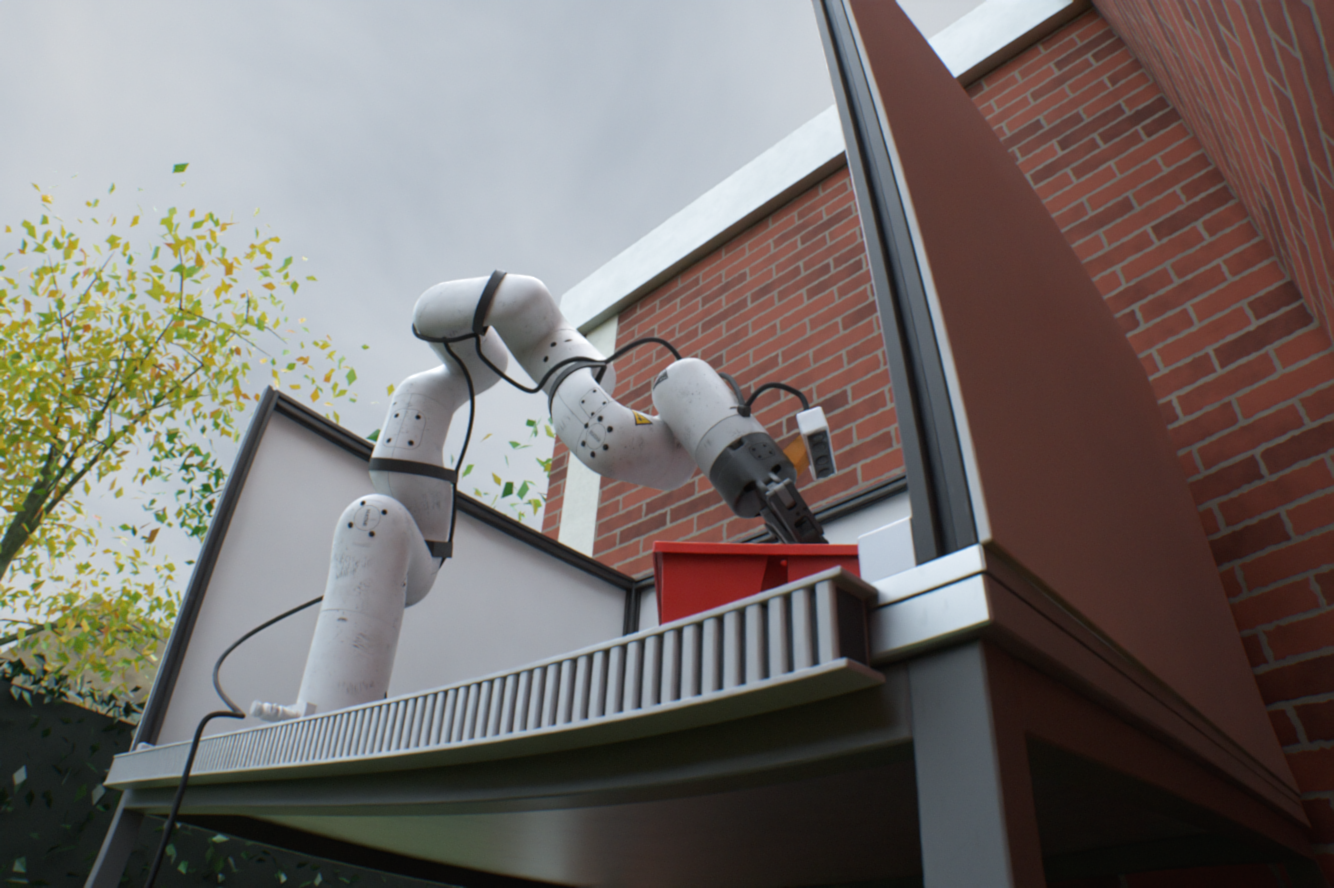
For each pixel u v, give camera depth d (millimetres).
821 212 2647
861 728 314
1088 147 1926
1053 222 1115
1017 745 283
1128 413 865
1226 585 1175
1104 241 1752
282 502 1480
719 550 637
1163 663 487
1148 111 1824
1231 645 876
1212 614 825
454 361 1061
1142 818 749
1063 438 501
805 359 2328
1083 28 2149
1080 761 344
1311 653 1024
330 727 556
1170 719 466
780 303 2552
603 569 2020
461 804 470
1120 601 449
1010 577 322
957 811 263
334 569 856
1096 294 1175
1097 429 630
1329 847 904
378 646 807
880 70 585
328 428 1607
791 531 691
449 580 1692
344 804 558
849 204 2559
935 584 316
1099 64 2032
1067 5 2179
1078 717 351
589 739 391
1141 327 1569
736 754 350
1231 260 1467
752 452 759
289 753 584
